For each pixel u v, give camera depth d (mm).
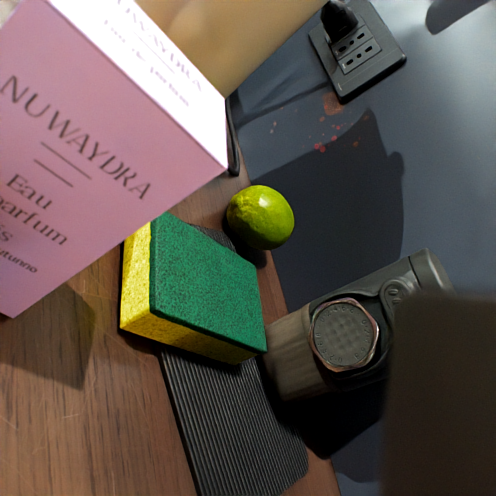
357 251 398
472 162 356
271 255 454
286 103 497
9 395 171
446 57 394
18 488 157
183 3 268
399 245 376
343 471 352
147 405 228
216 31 281
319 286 411
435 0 417
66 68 104
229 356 283
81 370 205
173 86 126
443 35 402
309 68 491
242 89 548
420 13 423
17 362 180
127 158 126
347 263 401
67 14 96
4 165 125
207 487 230
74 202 137
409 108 404
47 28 97
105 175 130
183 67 139
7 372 175
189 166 130
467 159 360
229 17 276
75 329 213
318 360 296
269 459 287
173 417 240
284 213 382
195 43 285
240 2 270
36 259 157
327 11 434
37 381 184
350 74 446
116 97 111
